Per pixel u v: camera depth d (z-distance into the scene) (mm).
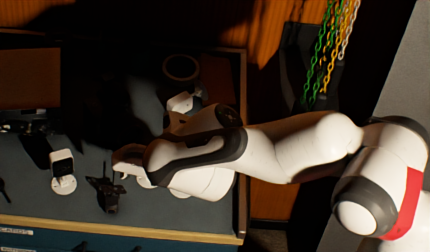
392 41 2076
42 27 2069
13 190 1751
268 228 2812
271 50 2119
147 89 1997
